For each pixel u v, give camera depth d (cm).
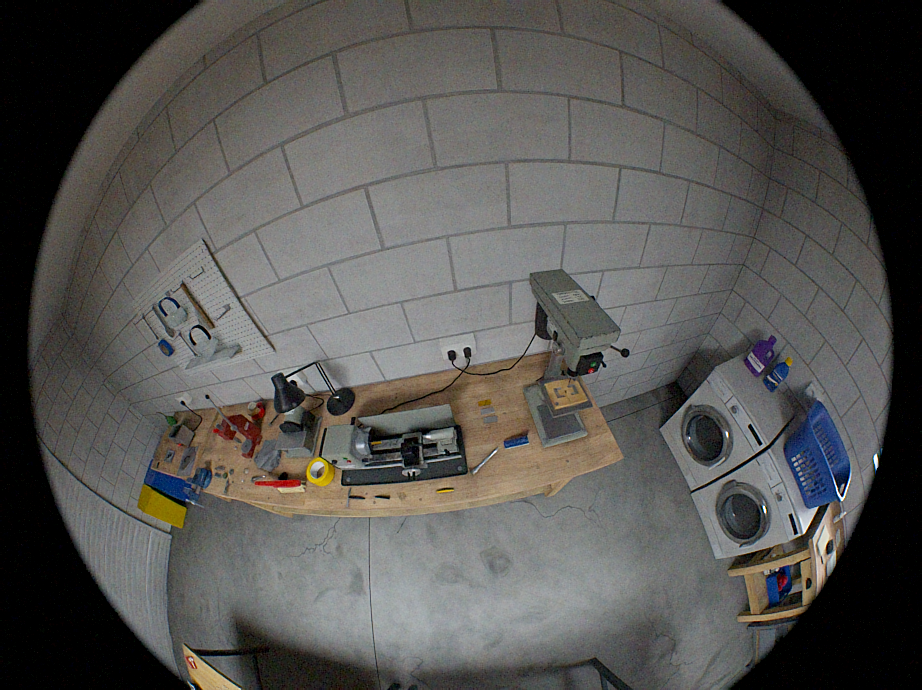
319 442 98.3
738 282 100.6
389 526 139.5
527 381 110.2
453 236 75.9
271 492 79.3
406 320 97.6
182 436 91.7
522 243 80.3
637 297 104.1
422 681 55.9
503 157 58.9
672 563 83.5
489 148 56.7
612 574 93.9
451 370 121.7
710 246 83.4
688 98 34.6
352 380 118.8
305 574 108.7
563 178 64.3
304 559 117.4
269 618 73.9
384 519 143.4
